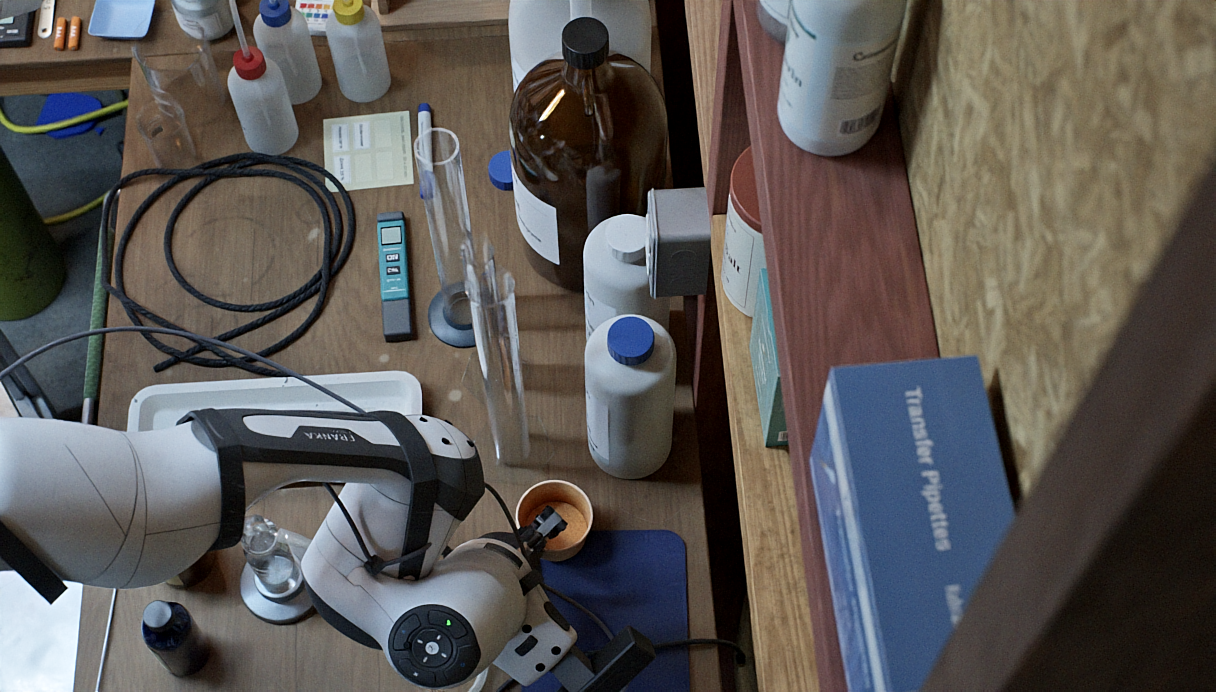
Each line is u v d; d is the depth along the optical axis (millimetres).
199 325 1758
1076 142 678
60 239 2861
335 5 1783
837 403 814
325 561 1311
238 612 1605
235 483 1175
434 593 1275
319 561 1315
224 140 1872
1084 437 402
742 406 1296
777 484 1264
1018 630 474
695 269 1445
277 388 1695
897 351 953
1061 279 710
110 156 2942
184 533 1158
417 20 1934
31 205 2664
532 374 1724
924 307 966
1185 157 561
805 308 967
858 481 793
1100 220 654
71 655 1732
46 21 1953
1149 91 591
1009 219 788
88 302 2800
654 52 1921
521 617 1379
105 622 1603
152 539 1140
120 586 1161
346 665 1578
